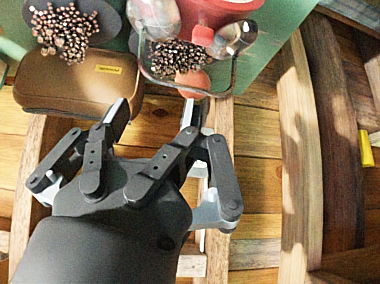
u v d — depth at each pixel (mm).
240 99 644
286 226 395
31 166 376
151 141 575
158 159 120
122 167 125
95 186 106
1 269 346
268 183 594
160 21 116
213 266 381
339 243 483
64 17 210
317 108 647
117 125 169
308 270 311
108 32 247
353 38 838
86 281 59
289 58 432
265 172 601
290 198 397
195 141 141
